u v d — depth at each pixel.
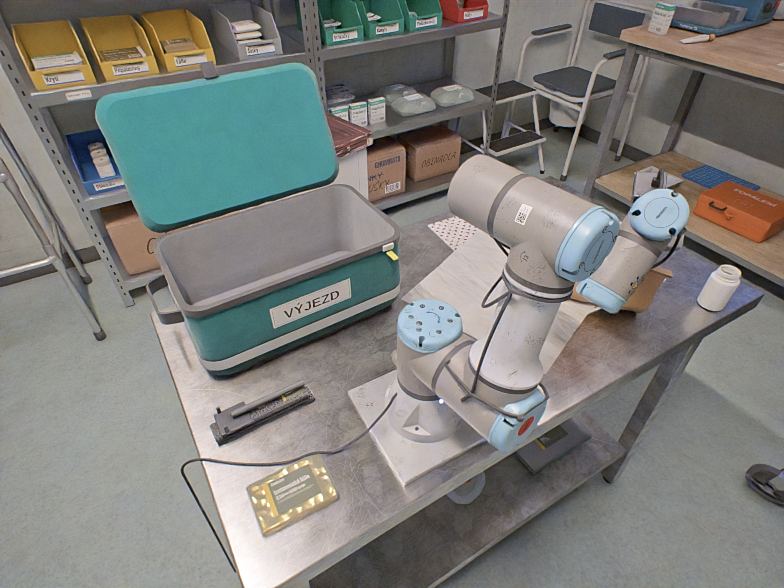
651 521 1.480
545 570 1.379
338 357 0.903
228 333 0.794
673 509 1.507
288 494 0.695
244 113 0.919
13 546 1.441
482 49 2.903
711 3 2.229
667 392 1.257
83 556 1.416
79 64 1.732
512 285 0.521
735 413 1.762
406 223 2.670
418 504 0.714
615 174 2.695
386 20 2.233
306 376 0.870
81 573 1.384
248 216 0.953
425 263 1.112
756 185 2.583
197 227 0.911
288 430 0.789
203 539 1.443
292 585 0.643
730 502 1.526
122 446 1.669
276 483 0.707
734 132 2.647
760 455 1.643
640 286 0.959
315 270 0.818
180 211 0.898
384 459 0.751
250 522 0.682
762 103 2.501
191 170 0.894
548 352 0.908
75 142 2.007
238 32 1.942
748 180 2.669
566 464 1.391
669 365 1.198
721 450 1.655
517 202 0.492
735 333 2.051
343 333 0.949
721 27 2.124
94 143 2.017
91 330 2.074
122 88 1.707
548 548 1.421
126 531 1.464
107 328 2.082
